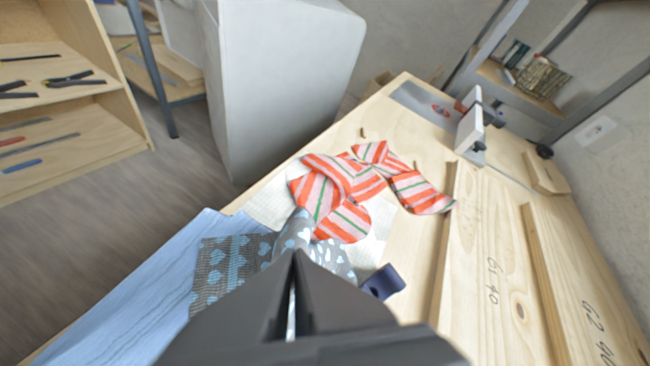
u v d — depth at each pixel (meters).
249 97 0.771
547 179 0.523
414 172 0.363
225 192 1.083
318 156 0.307
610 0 0.958
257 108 0.823
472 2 1.527
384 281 0.194
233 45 0.622
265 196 0.253
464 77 0.767
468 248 0.283
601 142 0.550
